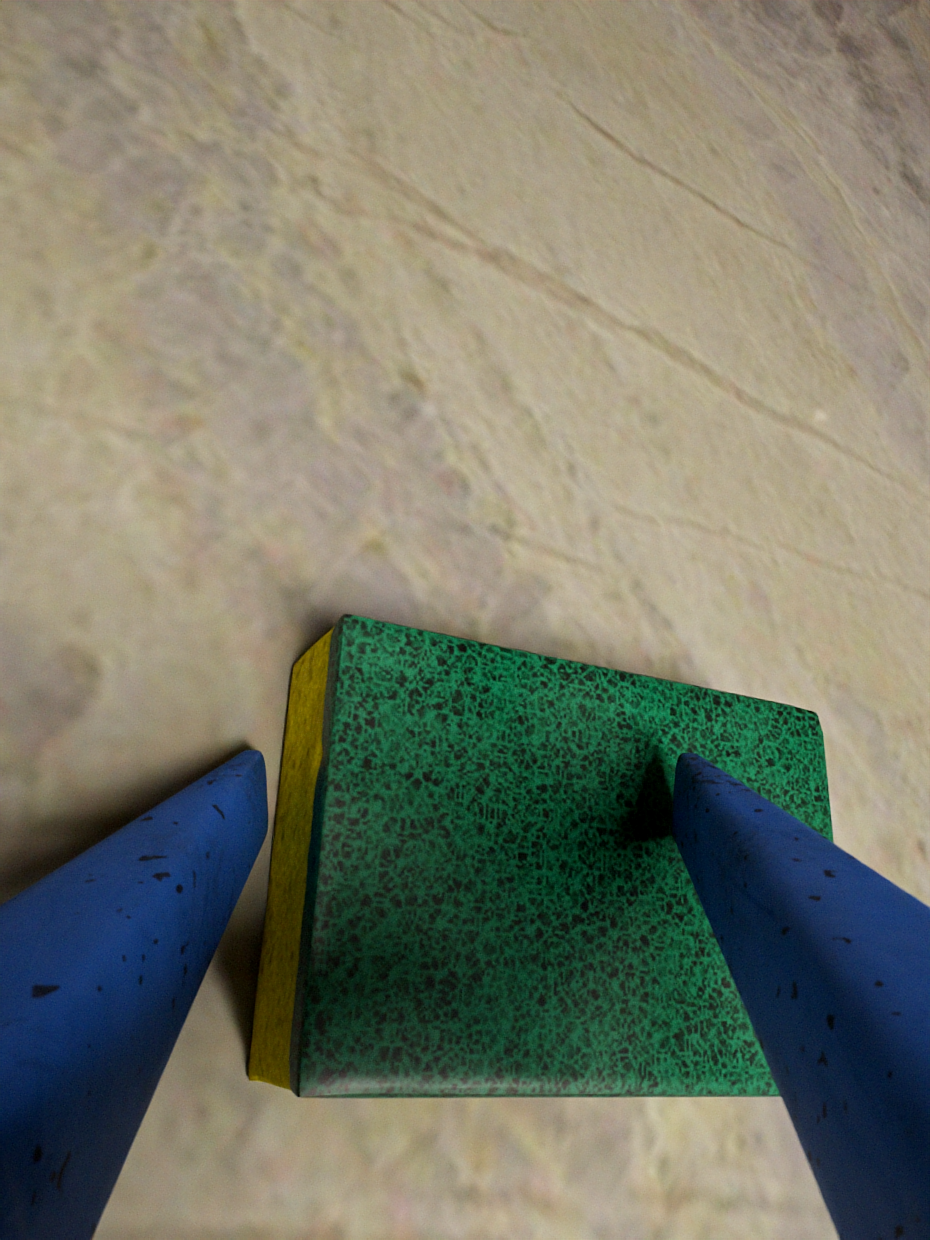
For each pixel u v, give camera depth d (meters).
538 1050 0.143
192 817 0.129
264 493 0.190
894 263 0.333
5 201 0.187
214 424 0.191
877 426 0.294
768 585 0.247
